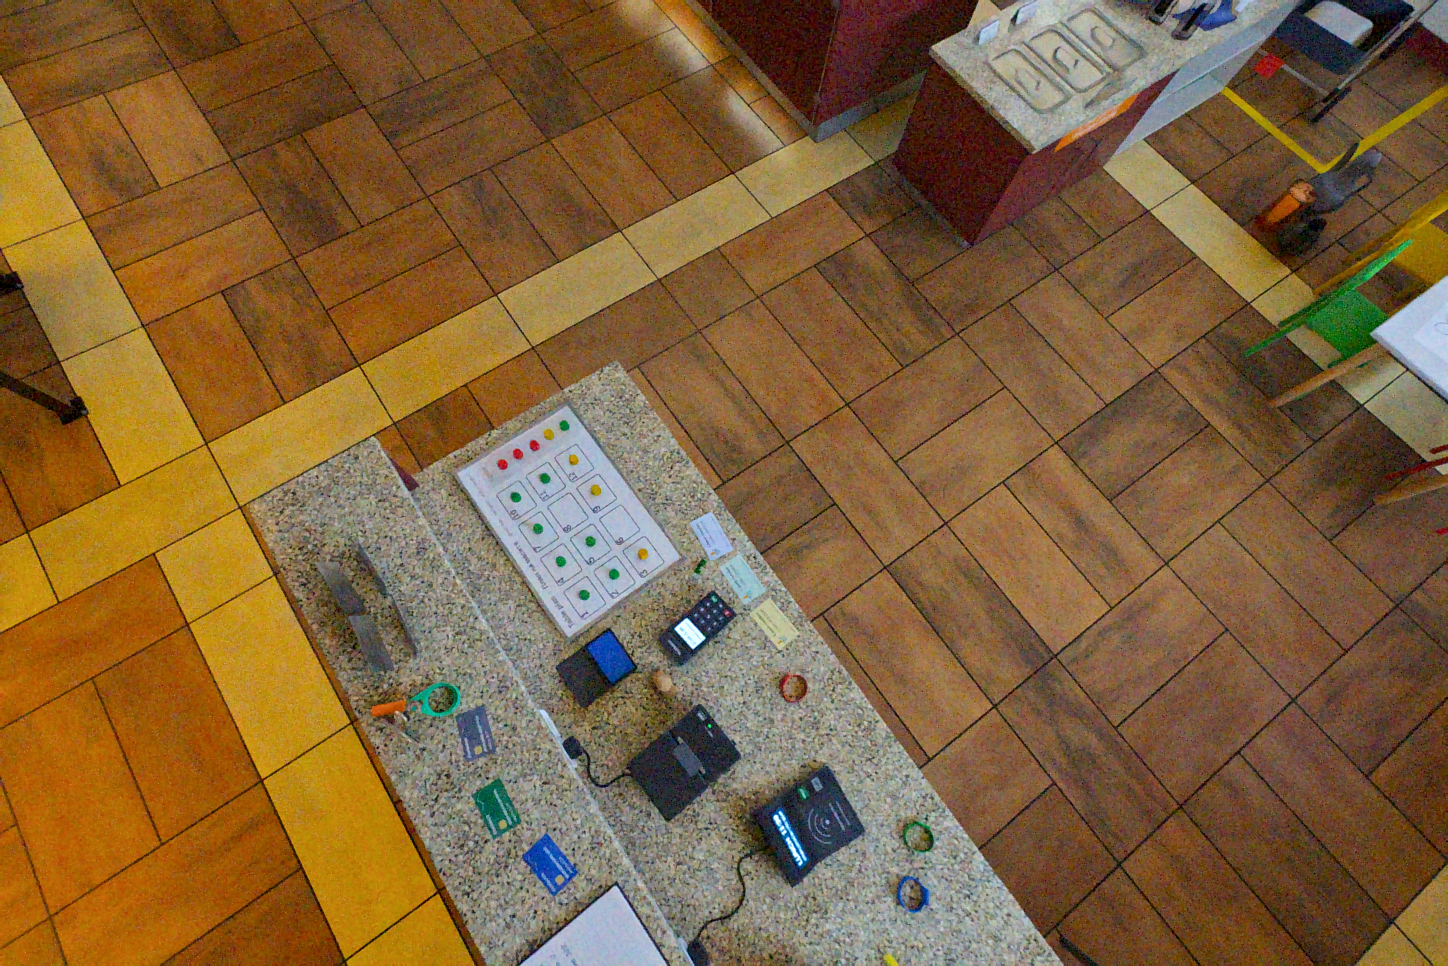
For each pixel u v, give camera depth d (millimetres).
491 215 2962
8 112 2984
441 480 1615
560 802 1193
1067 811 2295
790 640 1537
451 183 3006
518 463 1631
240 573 2396
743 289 2909
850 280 2956
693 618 1503
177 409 2584
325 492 1353
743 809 1417
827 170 3153
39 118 2985
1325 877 2278
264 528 1322
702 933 1339
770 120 3235
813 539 2559
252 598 2370
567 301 2840
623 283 2884
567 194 3023
